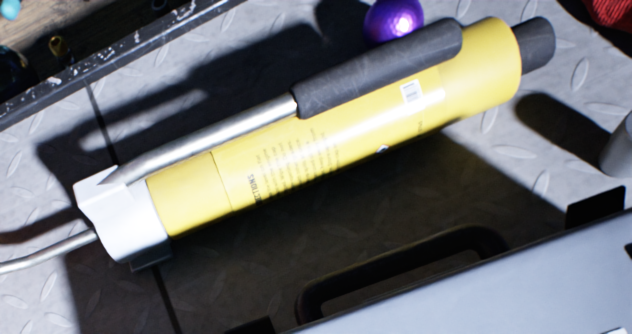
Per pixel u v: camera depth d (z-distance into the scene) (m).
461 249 0.307
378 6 0.376
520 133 0.366
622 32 0.367
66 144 0.467
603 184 0.344
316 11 0.436
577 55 0.370
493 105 0.354
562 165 0.353
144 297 0.408
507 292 0.237
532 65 0.346
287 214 0.395
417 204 0.372
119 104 0.464
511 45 0.328
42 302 0.430
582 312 0.227
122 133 0.455
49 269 0.437
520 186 0.357
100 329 0.410
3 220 0.463
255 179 0.357
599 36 0.370
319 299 0.318
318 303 0.318
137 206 0.365
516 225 0.351
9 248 0.453
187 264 0.406
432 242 0.306
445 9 0.406
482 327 0.236
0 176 0.477
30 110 0.481
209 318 0.389
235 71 0.441
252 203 0.372
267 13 0.449
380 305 0.250
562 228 0.343
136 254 0.390
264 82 0.431
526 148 0.363
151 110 0.453
